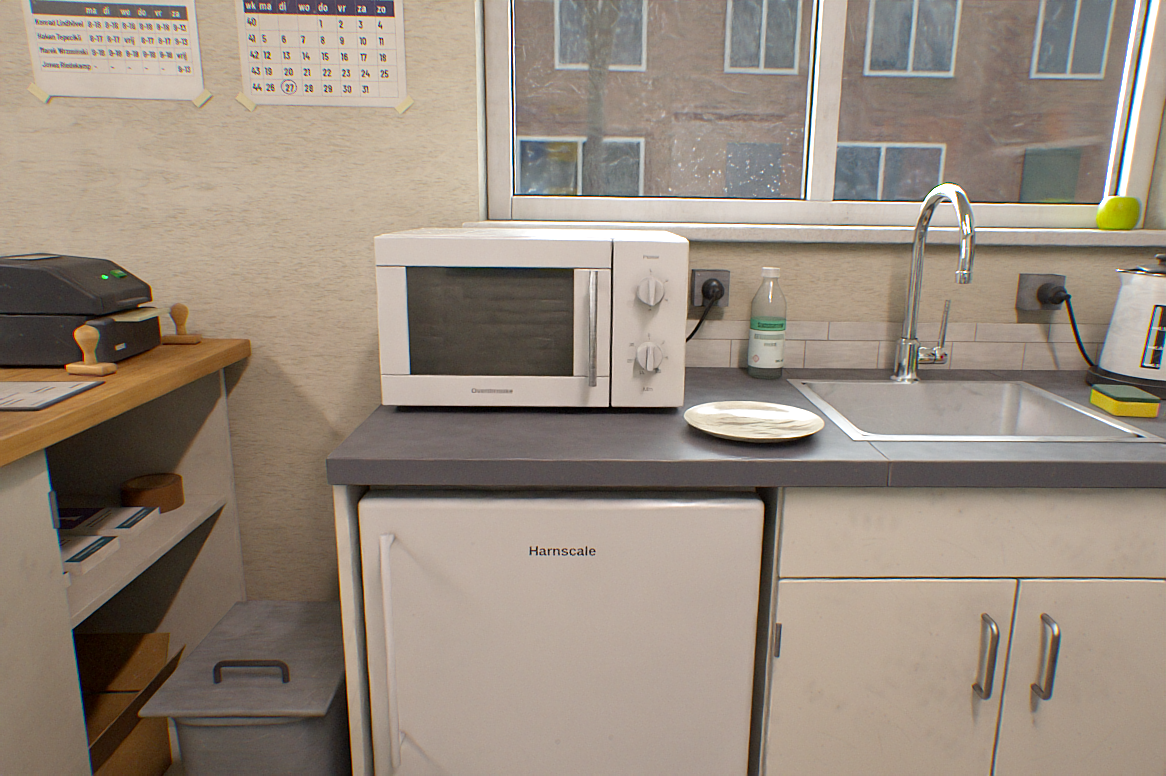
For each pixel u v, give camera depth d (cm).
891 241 154.4
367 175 152.0
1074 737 115.6
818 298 159.6
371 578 106.6
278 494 166.0
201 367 136.8
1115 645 112.4
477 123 150.8
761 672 116.7
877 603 109.9
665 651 110.2
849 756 115.4
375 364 160.3
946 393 148.1
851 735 114.6
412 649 109.2
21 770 99.4
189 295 156.3
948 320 161.2
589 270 117.4
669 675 111.1
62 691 106.4
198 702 114.0
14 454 92.8
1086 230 158.8
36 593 101.1
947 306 146.6
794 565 108.3
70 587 121.2
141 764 149.3
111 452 157.1
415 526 105.1
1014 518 107.6
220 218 153.1
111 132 149.1
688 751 114.0
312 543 168.7
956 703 113.9
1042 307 156.5
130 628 165.8
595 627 109.1
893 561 108.6
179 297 156.3
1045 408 138.5
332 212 153.4
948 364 161.5
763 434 111.8
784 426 116.0
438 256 116.3
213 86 147.7
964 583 109.6
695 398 134.4
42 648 102.4
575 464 102.1
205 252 154.5
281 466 164.7
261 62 146.9
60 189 151.2
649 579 107.7
